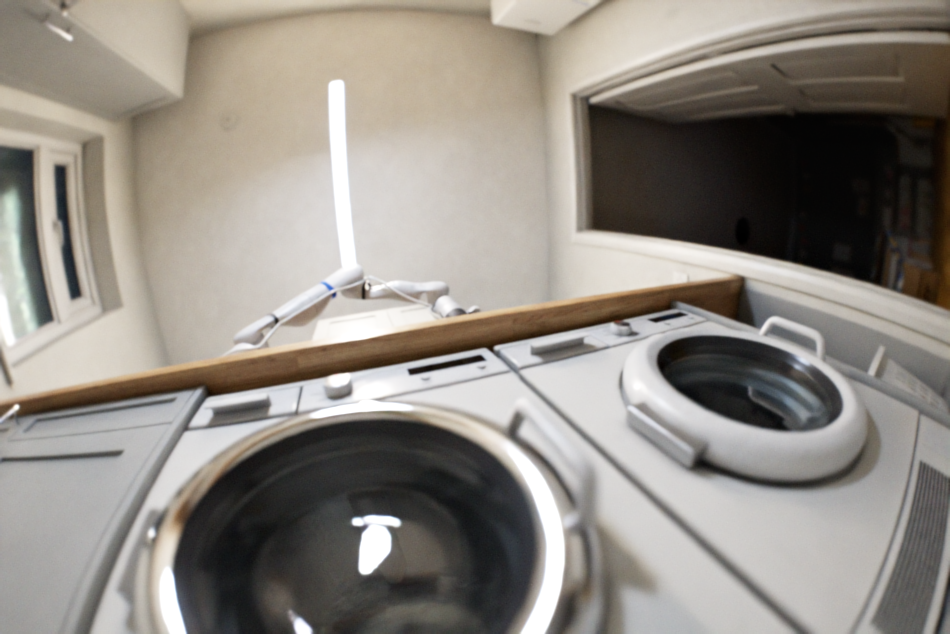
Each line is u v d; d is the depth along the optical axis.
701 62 1.016
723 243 3.212
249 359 0.575
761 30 0.630
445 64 1.790
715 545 0.229
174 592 0.151
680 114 1.804
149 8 0.570
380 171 1.897
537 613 0.170
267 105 1.514
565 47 1.663
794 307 0.857
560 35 1.660
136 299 1.375
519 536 0.256
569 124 1.852
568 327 0.810
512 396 0.527
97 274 1.122
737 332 0.583
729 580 0.188
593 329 0.782
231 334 1.846
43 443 0.279
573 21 1.507
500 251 2.328
